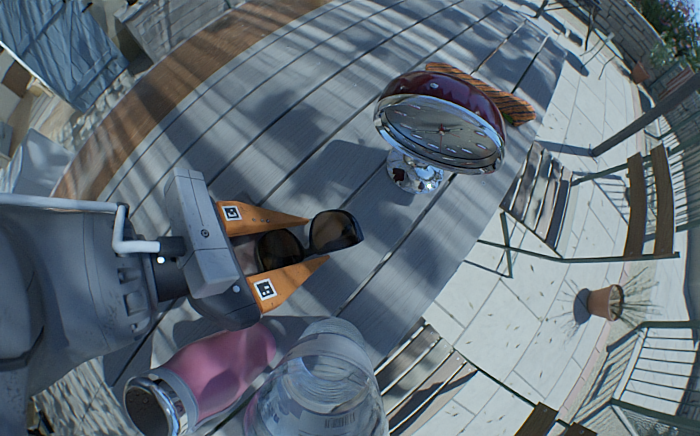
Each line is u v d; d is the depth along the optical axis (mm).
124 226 121
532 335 958
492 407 870
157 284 137
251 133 386
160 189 362
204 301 158
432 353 558
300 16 476
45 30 507
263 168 369
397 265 333
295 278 241
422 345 564
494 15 512
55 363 54
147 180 367
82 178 373
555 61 471
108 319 90
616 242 1071
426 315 1005
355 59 434
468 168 257
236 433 265
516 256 989
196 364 148
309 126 388
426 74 215
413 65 430
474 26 483
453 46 451
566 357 909
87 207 100
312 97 404
